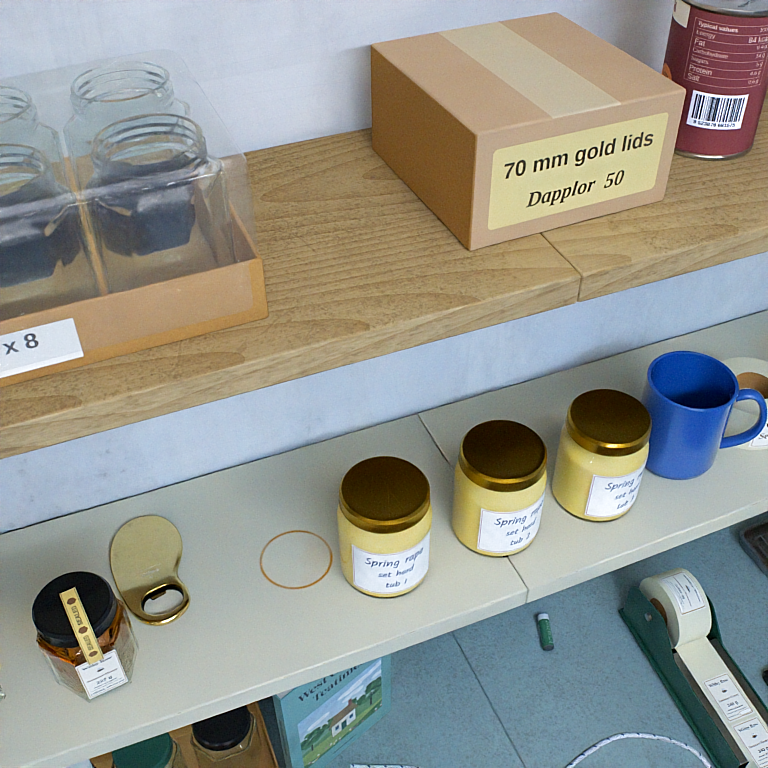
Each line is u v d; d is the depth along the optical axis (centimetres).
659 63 76.1
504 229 56.0
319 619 73.6
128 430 79.4
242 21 60.7
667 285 94.8
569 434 76.8
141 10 57.7
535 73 56.8
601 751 105.5
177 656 71.2
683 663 108.5
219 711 69.4
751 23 57.7
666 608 110.0
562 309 90.9
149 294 47.2
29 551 79.0
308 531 80.5
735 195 60.9
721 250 57.6
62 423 46.4
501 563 77.6
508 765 104.5
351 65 65.7
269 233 58.0
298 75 64.7
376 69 61.1
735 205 60.0
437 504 82.6
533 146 52.9
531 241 56.9
